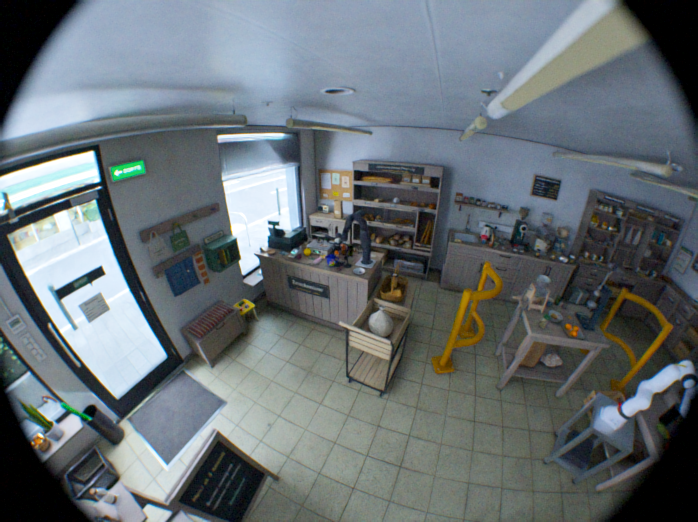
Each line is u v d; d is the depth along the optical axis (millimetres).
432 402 1960
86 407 1081
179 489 650
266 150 3034
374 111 1980
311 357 2512
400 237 4085
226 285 2801
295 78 895
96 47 241
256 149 2853
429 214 3811
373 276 2602
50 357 877
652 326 2075
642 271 2313
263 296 3537
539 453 1280
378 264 2663
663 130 450
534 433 1462
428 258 4157
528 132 1941
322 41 531
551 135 1733
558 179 2682
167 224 1871
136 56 361
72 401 987
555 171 2669
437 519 1012
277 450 1537
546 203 2920
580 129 1102
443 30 421
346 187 4224
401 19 396
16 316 650
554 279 2796
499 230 3436
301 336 2807
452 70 709
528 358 1872
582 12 108
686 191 978
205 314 2372
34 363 743
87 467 806
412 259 4267
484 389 2013
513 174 2990
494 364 2284
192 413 1707
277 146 3230
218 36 408
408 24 417
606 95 462
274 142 3146
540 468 1159
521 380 2024
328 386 2171
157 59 423
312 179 4306
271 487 1246
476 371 2234
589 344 1363
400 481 1317
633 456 751
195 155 2027
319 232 4573
